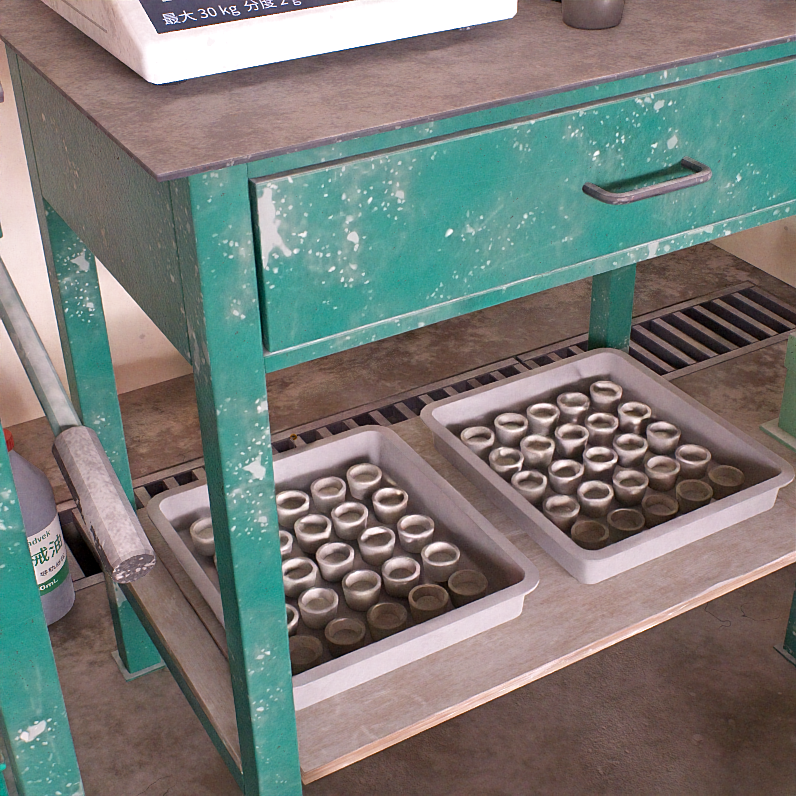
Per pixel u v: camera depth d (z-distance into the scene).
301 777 1.110
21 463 1.481
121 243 0.965
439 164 0.875
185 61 0.842
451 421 1.520
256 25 0.859
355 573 1.282
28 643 0.809
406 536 1.332
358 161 0.840
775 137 1.033
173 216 0.835
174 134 0.793
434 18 0.924
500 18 0.953
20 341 0.832
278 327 0.869
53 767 0.868
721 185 1.027
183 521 1.382
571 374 1.591
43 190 1.149
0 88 0.683
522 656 1.217
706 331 2.156
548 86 0.858
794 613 1.461
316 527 1.361
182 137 0.789
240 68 0.865
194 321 0.858
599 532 1.341
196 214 0.797
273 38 0.867
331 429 1.939
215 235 0.811
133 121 0.815
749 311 2.235
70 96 0.860
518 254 0.950
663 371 2.054
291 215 0.833
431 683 1.189
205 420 0.903
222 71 0.859
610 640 1.243
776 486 1.358
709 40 0.940
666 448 1.482
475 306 0.956
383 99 0.842
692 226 1.032
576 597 1.287
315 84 0.871
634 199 0.934
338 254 0.866
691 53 0.914
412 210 0.881
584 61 0.903
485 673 1.199
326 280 0.871
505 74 0.881
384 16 0.902
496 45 0.939
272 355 0.881
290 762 1.084
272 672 1.022
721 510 1.325
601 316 1.629
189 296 0.851
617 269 1.584
